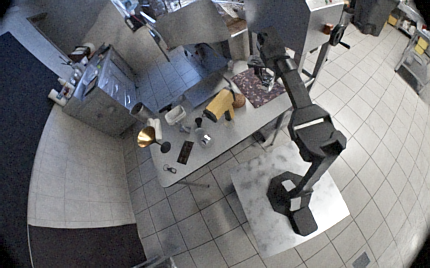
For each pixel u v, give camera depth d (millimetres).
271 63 299
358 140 976
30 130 614
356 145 967
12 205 258
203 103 788
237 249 935
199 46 1325
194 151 660
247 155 1287
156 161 702
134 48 2503
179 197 1293
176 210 1239
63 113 1088
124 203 1327
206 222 1113
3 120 348
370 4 955
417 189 444
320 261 672
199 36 673
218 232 1045
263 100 658
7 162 328
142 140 604
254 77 757
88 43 1832
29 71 669
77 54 1503
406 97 828
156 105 2067
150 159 1619
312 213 458
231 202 1136
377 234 542
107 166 1413
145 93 2346
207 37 698
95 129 1523
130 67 2741
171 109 824
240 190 601
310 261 704
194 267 937
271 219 504
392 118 870
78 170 1001
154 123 806
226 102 526
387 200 625
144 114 745
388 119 892
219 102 512
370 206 693
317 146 211
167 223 1199
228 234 1015
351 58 1381
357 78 1232
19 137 488
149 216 1282
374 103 1031
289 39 500
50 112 894
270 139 1287
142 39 2447
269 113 630
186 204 1241
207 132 688
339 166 961
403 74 929
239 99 649
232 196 1158
